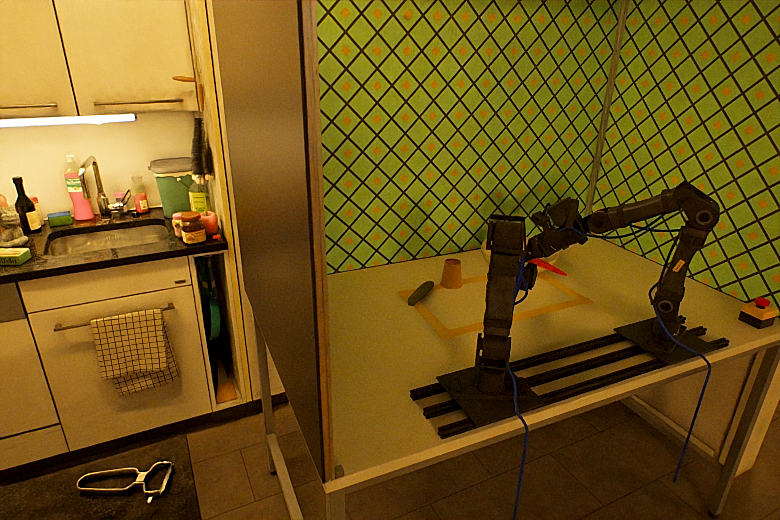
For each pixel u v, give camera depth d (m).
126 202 2.172
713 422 2.137
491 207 2.065
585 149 2.155
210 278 2.168
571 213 1.447
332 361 1.372
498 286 1.148
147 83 1.885
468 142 1.906
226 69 1.338
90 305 1.858
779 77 1.519
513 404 1.181
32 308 1.776
